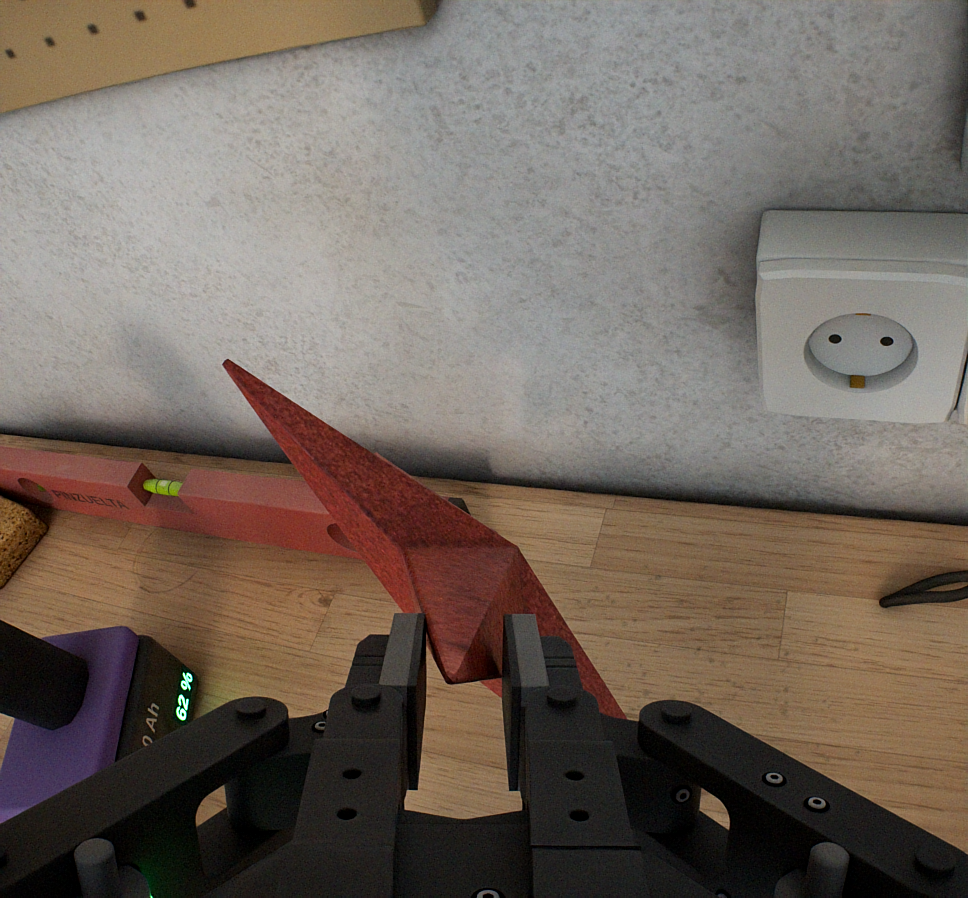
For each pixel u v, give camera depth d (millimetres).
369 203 395
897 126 285
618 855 87
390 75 334
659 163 331
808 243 311
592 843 92
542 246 386
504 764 418
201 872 114
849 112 287
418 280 428
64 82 364
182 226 447
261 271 458
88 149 417
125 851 101
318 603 514
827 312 312
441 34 312
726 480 484
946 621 401
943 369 314
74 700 404
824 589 432
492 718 436
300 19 306
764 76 287
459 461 553
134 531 598
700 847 127
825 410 354
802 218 321
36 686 379
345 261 433
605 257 380
